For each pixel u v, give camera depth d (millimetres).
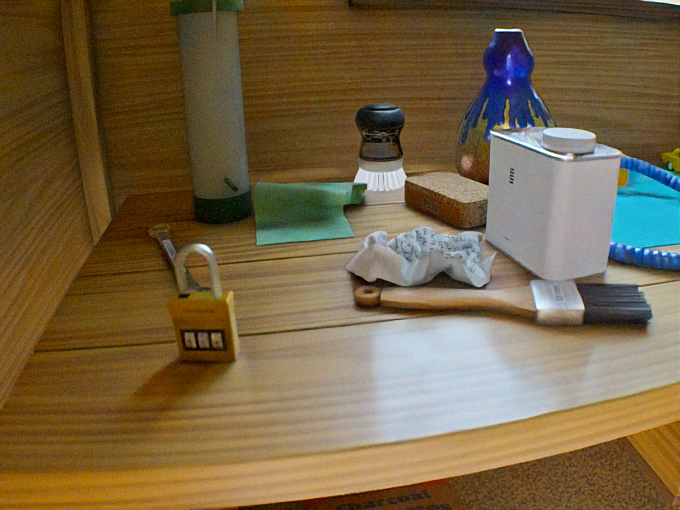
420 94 809
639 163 687
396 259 450
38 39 577
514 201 496
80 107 699
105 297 465
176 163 785
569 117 861
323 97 787
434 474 313
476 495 923
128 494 283
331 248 554
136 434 304
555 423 316
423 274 456
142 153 770
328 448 295
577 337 388
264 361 375
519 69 645
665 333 383
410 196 661
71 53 671
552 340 386
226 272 508
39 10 577
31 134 559
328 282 485
